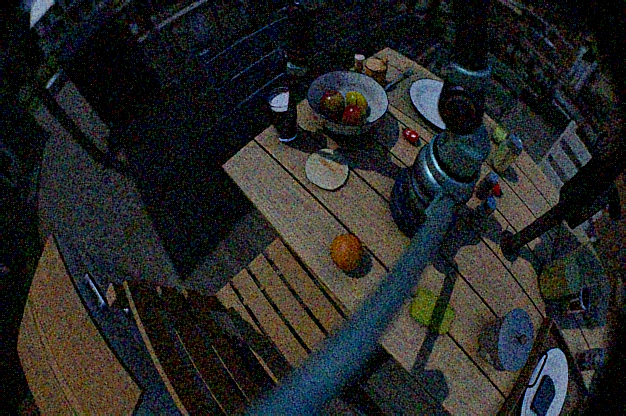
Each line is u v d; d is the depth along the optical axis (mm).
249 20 897
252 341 717
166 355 363
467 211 509
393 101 671
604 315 262
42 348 387
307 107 685
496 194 510
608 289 289
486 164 559
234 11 2830
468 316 413
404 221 474
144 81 1930
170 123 1830
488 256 457
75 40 1057
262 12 920
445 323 401
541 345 308
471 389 344
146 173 1629
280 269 805
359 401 943
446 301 435
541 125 1539
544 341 307
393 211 509
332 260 499
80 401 334
